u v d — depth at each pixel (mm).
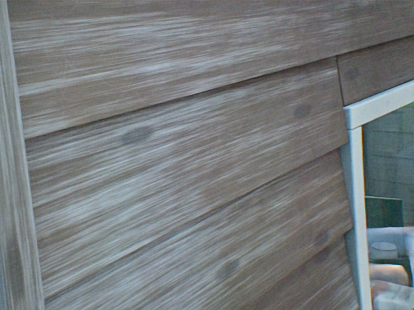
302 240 670
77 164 429
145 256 491
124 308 469
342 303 747
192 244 535
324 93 705
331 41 697
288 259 646
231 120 570
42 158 406
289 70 653
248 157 586
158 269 501
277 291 650
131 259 479
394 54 853
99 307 451
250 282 593
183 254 525
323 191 713
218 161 551
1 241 356
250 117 594
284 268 639
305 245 673
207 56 529
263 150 606
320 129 692
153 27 479
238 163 573
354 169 747
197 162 529
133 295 477
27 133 383
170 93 489
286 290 663
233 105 575
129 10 461
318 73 699
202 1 529
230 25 557
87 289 444
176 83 495
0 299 366
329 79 716
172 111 509
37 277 377
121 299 468
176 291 515
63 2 413
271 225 629
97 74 431
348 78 751
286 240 647
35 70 391
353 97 757
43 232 403
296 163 649
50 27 403
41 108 393
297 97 661
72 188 424
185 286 524
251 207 606
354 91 760
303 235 672
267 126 615
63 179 418
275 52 610
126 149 466
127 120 469
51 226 408
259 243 610
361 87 775
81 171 431
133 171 470
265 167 606
